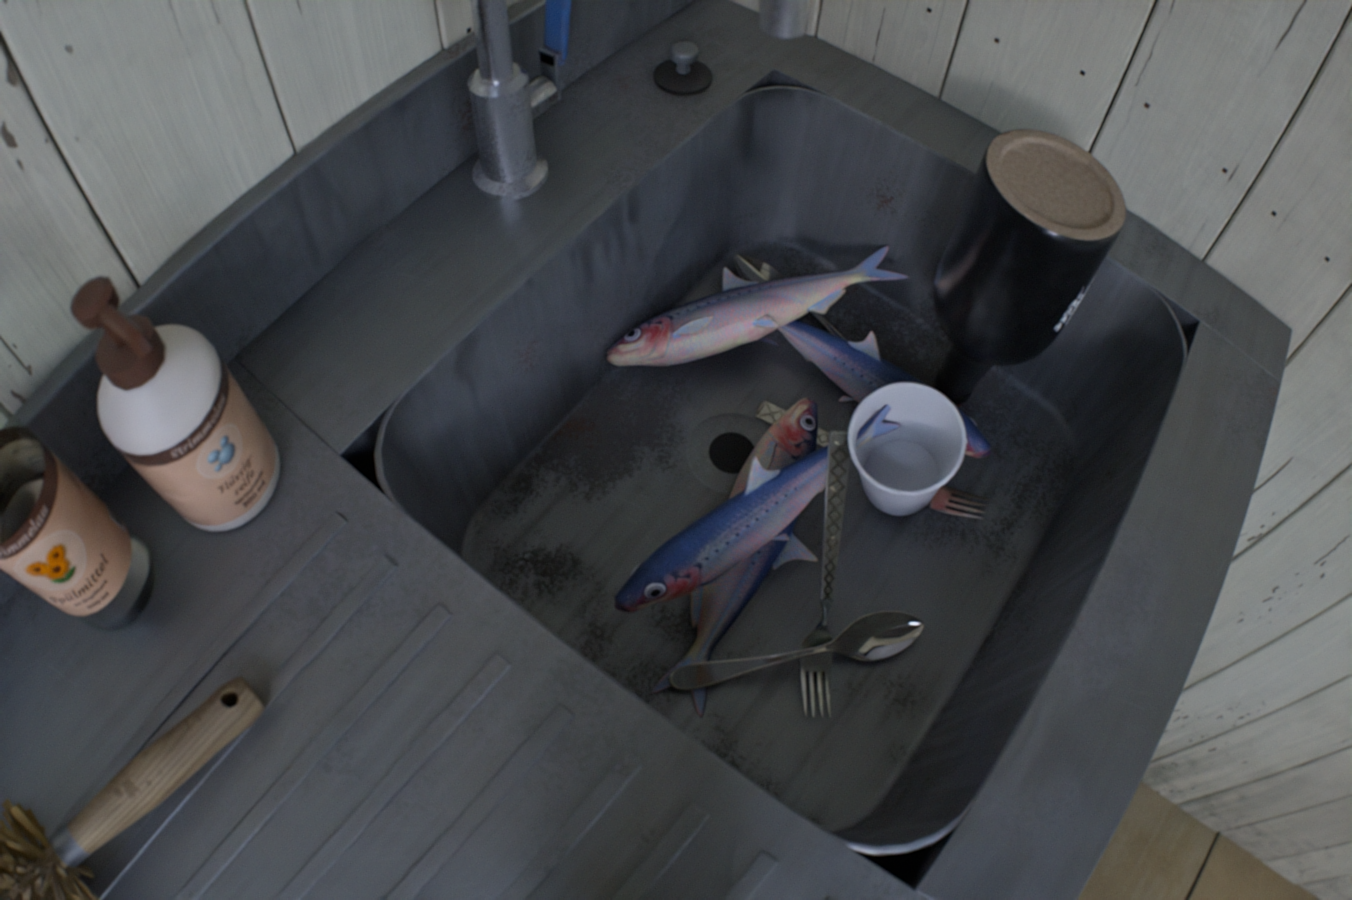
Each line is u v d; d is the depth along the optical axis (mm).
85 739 380
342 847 365
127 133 358
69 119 322
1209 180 519
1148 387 567
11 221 323
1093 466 613
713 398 690
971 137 615
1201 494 467
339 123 480
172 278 422
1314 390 560
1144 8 461
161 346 357
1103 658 418
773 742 559
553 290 567
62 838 316
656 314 713
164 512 450
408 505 506
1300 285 513
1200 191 531
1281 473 640
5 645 402
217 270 449
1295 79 411
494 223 557
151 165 384
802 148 681
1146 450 493
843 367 660
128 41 326
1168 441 486
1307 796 898
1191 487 470
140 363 342
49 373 393
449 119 544
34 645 404
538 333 580
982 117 629
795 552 613
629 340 666
